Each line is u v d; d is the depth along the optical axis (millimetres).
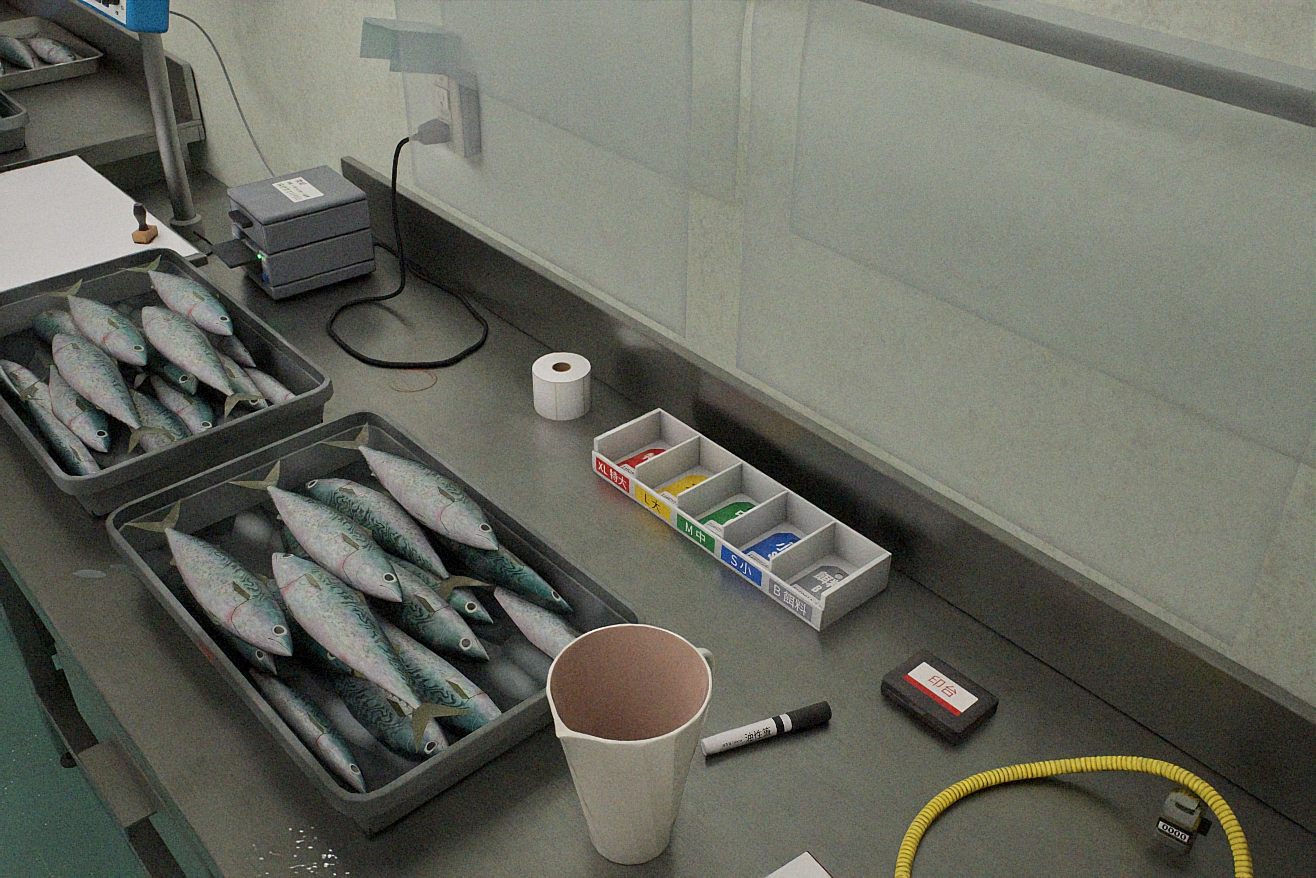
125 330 1699
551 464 1623
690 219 1541
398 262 2106
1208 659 1166
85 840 2145
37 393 1694
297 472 1552
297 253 1958
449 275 2026
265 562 1431
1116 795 1183
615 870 1108
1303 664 1116
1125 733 1247
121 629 1359
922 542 1403
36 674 2141
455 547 1412
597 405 1741
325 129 2231
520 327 1913
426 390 1770
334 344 1875
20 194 2322
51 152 2496
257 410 1678
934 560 1399
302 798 1171
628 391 1749
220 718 1253
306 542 1343
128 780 1303
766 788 1186
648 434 1646
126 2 2031
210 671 1307
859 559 1441
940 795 1164
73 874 2088
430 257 2054
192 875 1245
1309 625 1097
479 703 1222
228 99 2519
